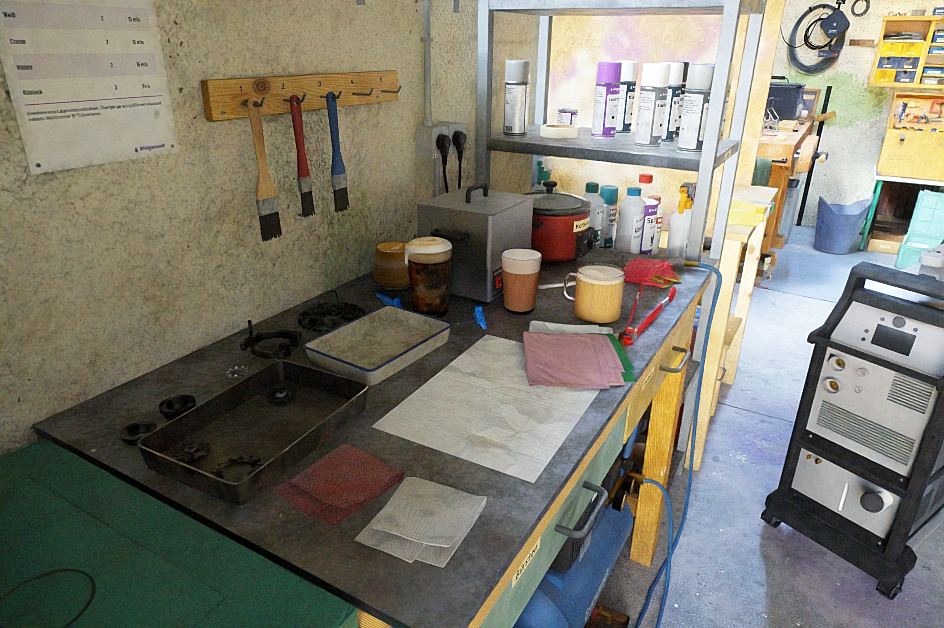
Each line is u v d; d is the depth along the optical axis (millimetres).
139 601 560
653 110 1510
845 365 1621
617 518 1562
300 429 836
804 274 4053
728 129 1759
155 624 538
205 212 1019
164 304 986
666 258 1463
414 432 835
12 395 819
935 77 4436
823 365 1687
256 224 1111
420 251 1110
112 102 848
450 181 1643
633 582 1726
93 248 870
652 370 1153
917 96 4384
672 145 1608
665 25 1751
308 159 1188
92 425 842
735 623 1608
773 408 2561
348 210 1319
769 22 2255
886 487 1590
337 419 827
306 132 1171
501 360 1026
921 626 1606
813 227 5118
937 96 4321
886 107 4642
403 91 1392
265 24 1042
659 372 1221
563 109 1808
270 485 734
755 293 3743
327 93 1131
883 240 4635
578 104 1948
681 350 1280
